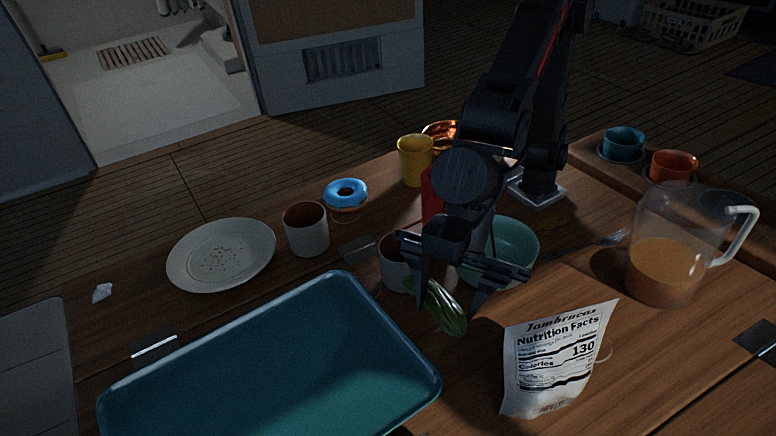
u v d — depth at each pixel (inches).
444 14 154.60
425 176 32.34
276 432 26.46
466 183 20.35
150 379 29.56
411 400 27.13
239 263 36.30
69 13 151.84
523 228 33.22
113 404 28.47
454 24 147.61
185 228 86.51
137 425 27.50
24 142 94.65
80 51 157.36
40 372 43.99
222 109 119.32
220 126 113.22
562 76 30.07
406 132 104.39
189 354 30.52
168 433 26.98
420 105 112.65
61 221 91.14
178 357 30.32
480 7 156.22
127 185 98.19
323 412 27.06
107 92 132.12
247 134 109.48
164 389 29.05
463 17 151.17
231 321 31.59
